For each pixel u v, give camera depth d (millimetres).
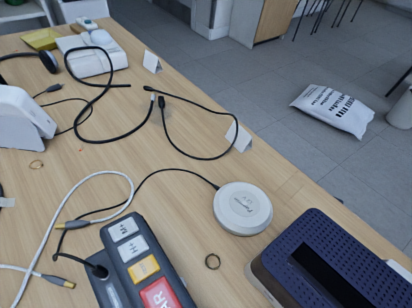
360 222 327
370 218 1309
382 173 1524
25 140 349
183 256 281
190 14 2596
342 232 240
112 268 230
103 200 320
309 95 1821
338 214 332
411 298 205
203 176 357
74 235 287
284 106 1900
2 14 1164
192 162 372
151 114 437
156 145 389
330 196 350
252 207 300
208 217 315
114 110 436
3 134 344
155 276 189
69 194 318
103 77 500
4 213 298
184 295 184
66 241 282
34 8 1235
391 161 1598
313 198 346
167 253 282
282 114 1833
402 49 2759
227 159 381
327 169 1512
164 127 410
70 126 403
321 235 236
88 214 303
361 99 2042
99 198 321
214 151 390
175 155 379
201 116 443
